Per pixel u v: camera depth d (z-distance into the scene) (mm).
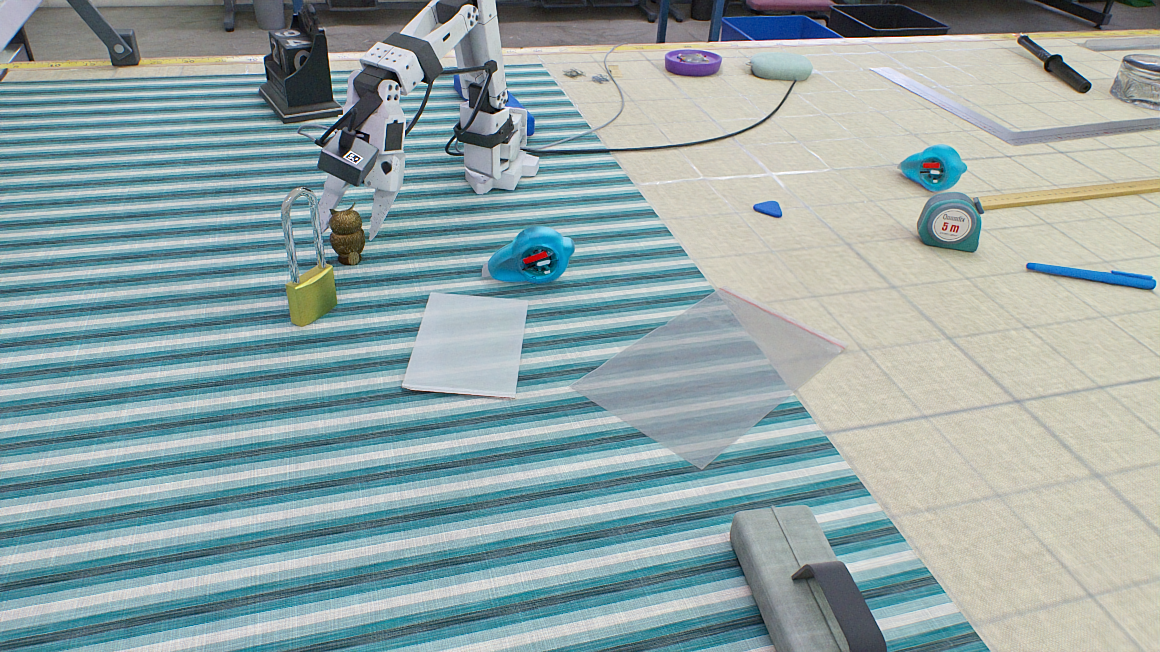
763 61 1504
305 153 1139
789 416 747
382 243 954
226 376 747
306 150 1147
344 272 899
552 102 1352
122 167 1072
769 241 1014
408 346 799
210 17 4653
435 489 651
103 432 681
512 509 639
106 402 710
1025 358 844
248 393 730
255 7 4462
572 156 1183
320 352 783
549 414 731
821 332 860
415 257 933
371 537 609
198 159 1104
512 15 5041
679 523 637
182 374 746
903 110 1421
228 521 613
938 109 1435
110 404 708
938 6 5858
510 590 578
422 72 862
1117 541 649
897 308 907
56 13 4549
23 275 859
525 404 740
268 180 1067
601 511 643
